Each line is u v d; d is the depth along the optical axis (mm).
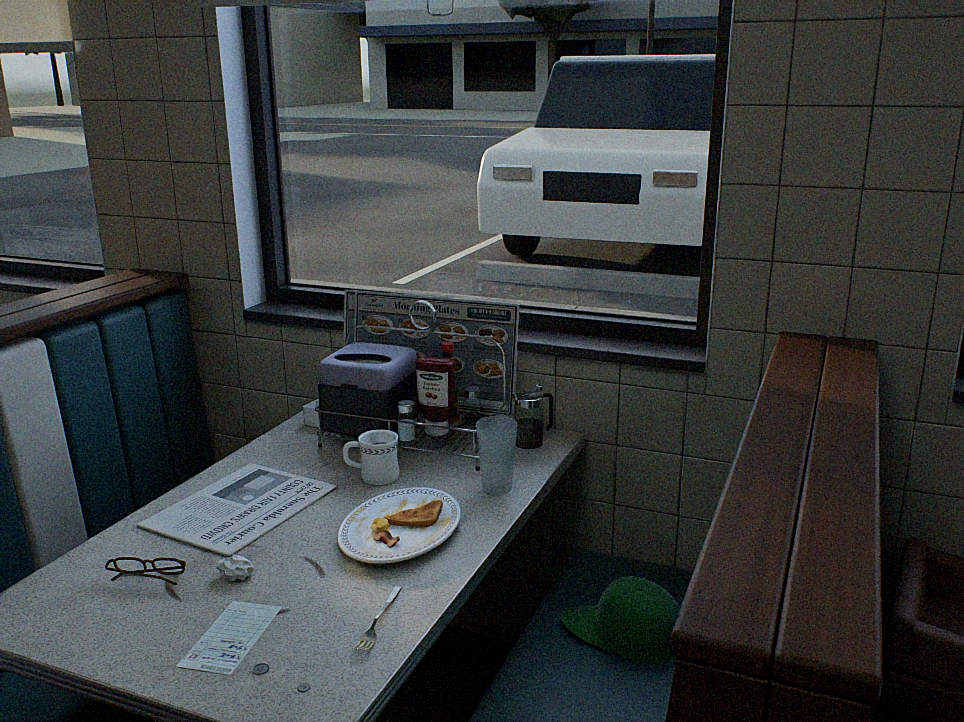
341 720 1169
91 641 1336
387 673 1260
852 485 1147
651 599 1771
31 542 2001
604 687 1663
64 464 2064
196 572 1517
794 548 1001
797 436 1301
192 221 2381
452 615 1436
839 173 1728
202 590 1465
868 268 1760
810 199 1762
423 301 1999
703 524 2061
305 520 1690
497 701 1629
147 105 2323
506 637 2384
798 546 1003
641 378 2013
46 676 1286
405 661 1287
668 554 2119
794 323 1846
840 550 994
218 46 2183
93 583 1487
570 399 2098
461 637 2435
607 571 2047
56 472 2045
